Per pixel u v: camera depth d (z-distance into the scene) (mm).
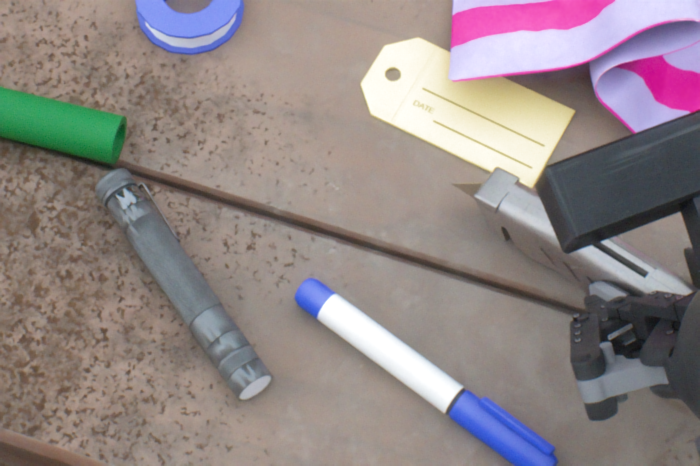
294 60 973
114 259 918
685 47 924
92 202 933
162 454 871
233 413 881
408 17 987
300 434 876
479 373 891
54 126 930
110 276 914
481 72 940
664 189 750
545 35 944
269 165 944
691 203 757
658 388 783
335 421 879
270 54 975
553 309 908
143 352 895
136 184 924
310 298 894
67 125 929
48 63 971
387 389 887
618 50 933
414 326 902
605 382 788
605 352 799
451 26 984
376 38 980
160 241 902
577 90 966
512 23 953
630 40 935
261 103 961
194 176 941
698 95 959
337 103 961
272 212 934
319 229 932
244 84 965
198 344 897
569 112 957
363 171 943
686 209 765
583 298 910
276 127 953
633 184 750
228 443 873
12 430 875
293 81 967
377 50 977
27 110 933
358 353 895
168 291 895
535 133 951
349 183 939
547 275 916
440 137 950
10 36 979
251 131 953
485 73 939
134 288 910
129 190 915
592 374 787
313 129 954
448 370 892
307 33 981
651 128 758
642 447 874
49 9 987
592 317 838
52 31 980
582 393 791
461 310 907
